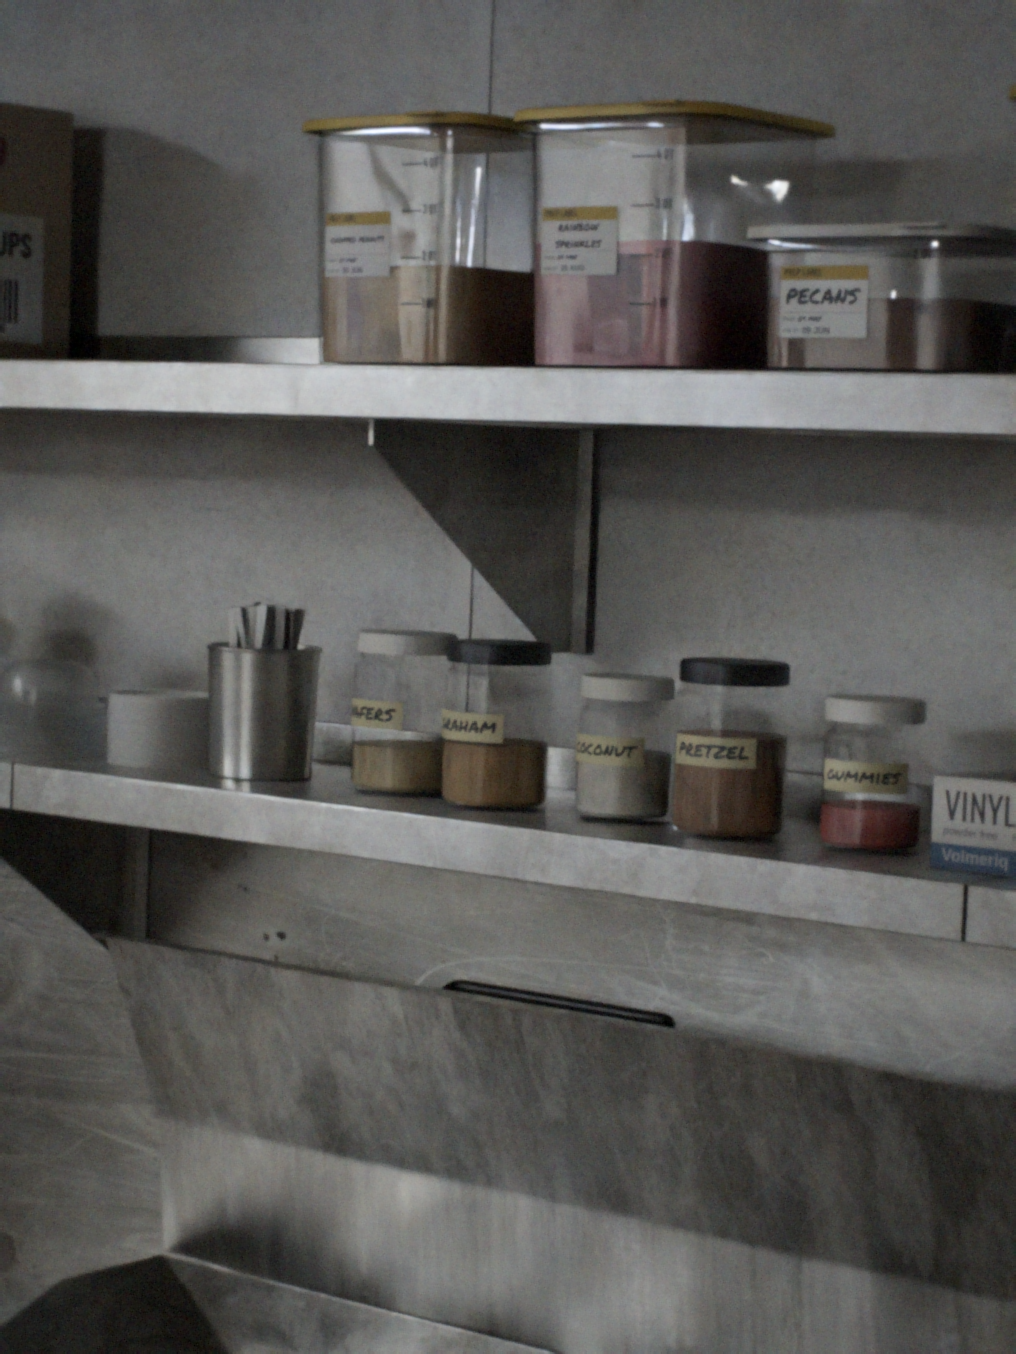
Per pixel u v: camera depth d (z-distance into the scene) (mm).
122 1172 2949
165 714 2645
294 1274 2757
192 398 2453
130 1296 2827
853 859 2200
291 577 2811
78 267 2963
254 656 2563
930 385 2049
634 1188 2497
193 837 2879
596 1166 2513
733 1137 2405
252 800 2481
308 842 2447
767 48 2485
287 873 2809
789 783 2466
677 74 2538
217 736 2587
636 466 2575
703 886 2220
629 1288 2527
